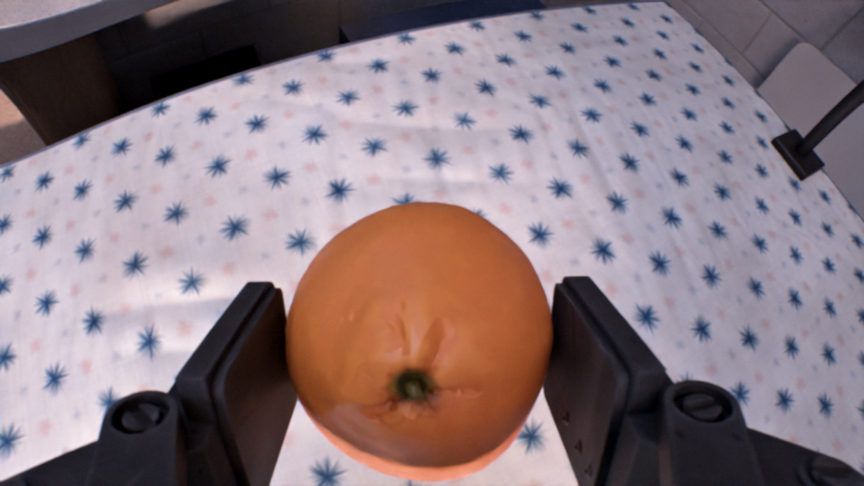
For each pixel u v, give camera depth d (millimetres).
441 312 76
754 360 333
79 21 396
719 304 355
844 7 997
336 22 1292
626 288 352
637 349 70
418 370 76
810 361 338
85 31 409
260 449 79
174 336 293
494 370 78
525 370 83
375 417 78
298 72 423
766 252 389
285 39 1255
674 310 347
